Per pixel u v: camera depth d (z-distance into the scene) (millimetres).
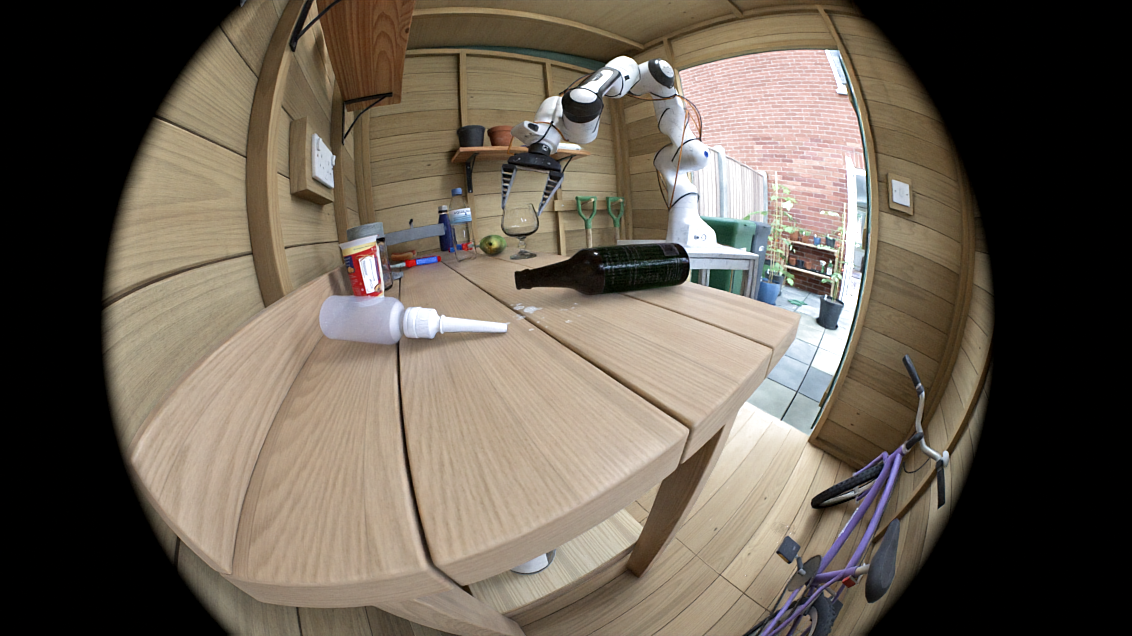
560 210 1427
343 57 261
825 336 1717
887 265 439
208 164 67
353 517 75
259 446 93
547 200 626
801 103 1868
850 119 1262
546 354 203
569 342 218
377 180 977
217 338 108
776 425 1018
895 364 441
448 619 158
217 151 74
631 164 1518
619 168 1544
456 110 1024
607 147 1491
